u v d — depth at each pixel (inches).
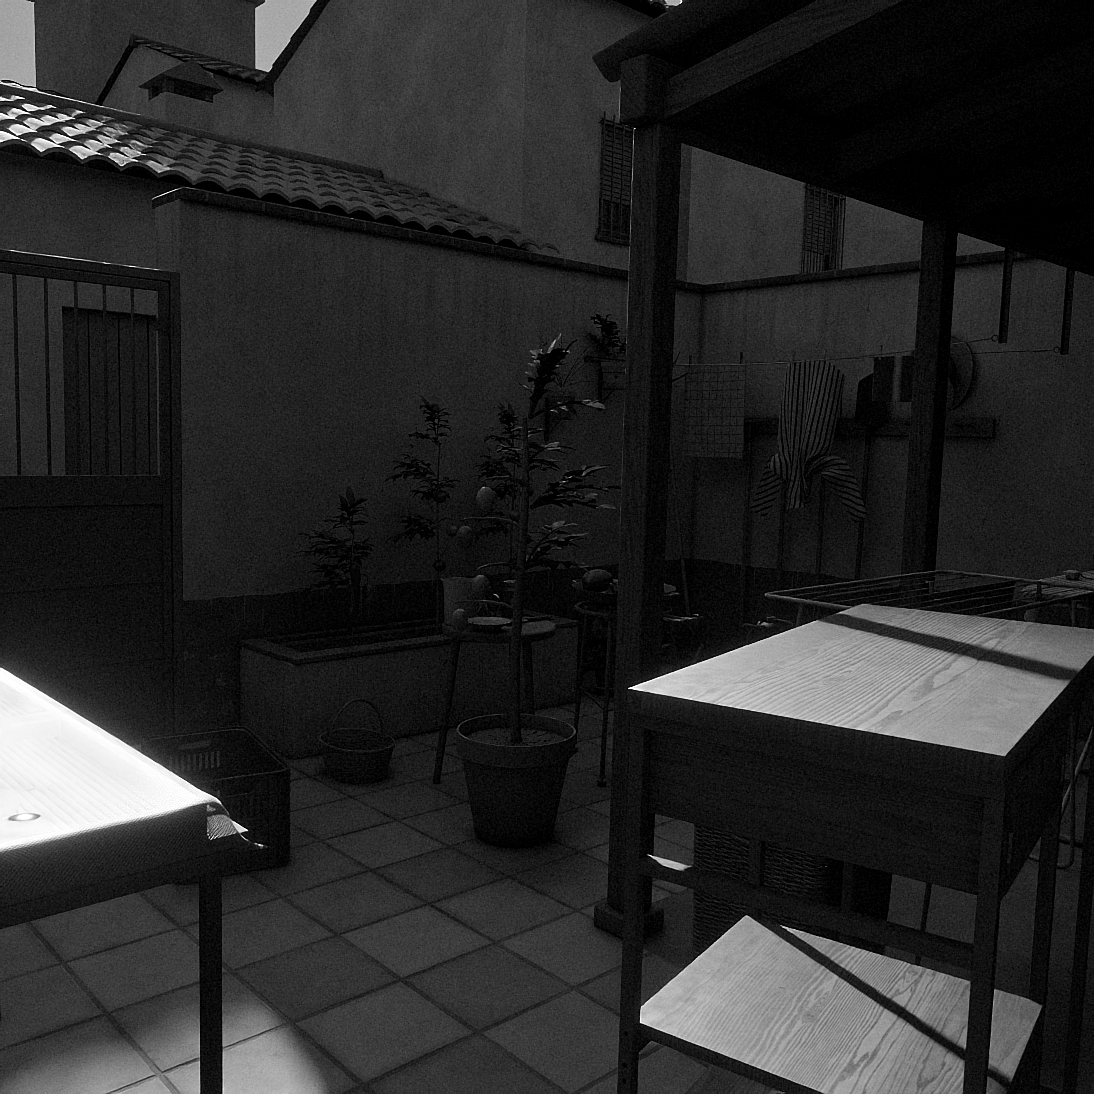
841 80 111.76
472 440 210.06
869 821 52.27
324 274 184.31
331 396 187.56
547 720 144.25
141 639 168.97
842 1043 59.33
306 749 169.19
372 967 103.25
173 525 170.24
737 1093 68.52
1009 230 154.21
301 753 168.64
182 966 102.43
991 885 48.26
